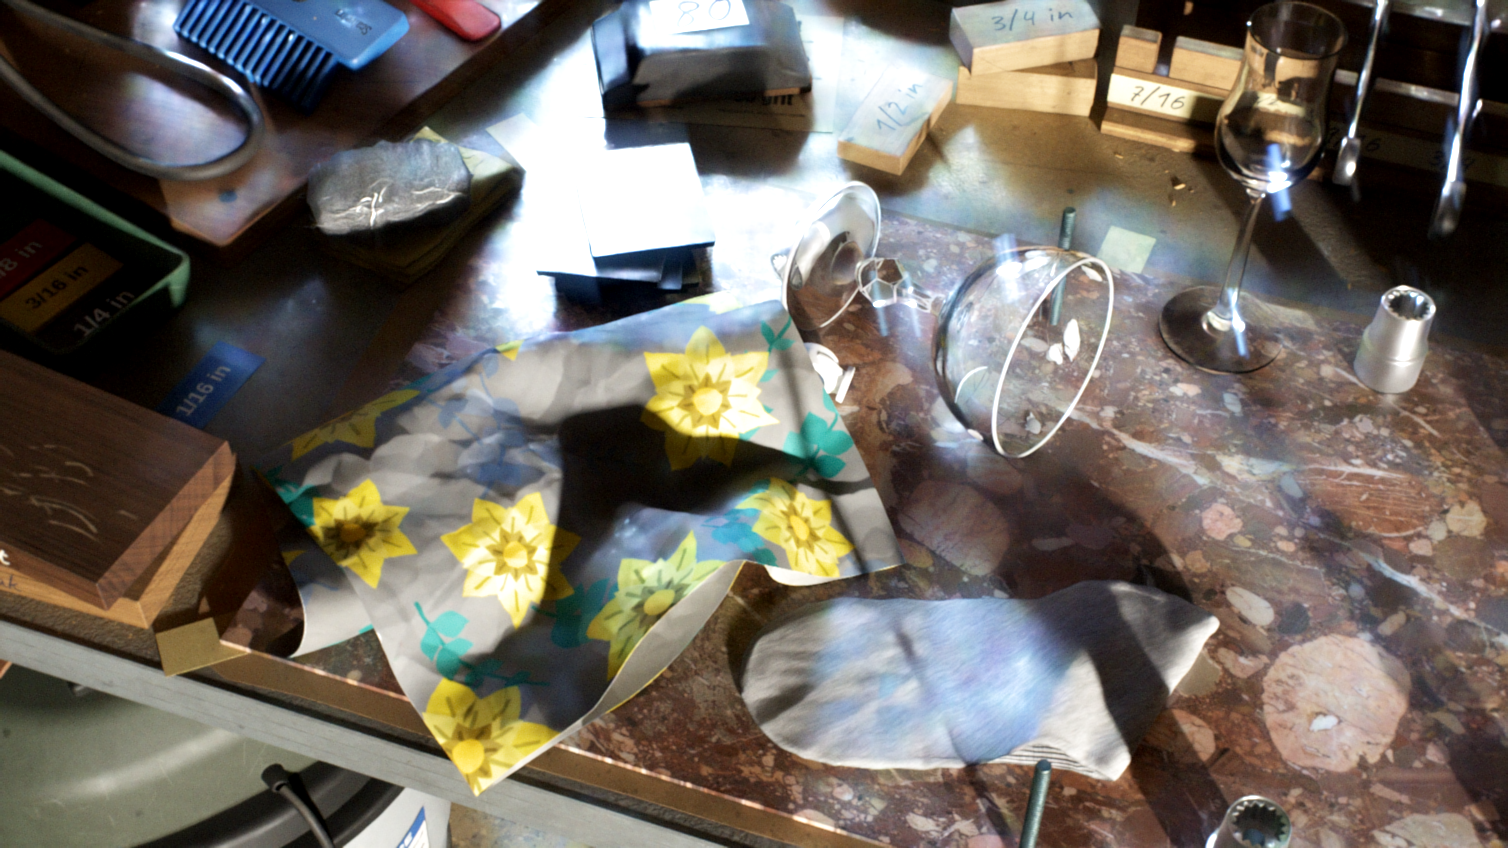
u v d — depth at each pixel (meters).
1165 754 0.799
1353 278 0.997
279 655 0.815
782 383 0.888
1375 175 1.037
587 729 0.804
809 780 0.789
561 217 0.989
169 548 0.847
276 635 0.835
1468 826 0.778
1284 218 1.027
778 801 0.782
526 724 0.799
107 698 1.245
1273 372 0.946
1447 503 0.891
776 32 1.097
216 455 0.859
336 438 0.867
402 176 0.982
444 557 0.831
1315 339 0.961
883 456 0.907
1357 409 0.930
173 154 1.023
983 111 1.085
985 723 0.802
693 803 0.785
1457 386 0.941
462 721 0.804
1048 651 0.818
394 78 1.068
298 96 1.043
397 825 1.439
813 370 0.895
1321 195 1.040
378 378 0.942
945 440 0.914
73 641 0.836
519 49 1.118
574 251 0.972
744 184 1.035
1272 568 0.865
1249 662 0.831
